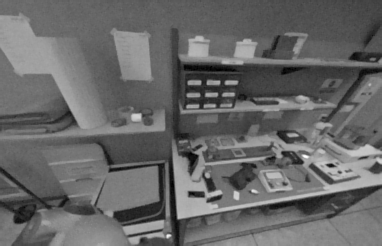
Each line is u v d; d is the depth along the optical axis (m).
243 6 0.788
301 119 1.386
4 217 1.349
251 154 1.075
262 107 0.911
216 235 1.191
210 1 0.750
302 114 1.346
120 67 0.864
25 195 1.382
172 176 1.646
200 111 0.829
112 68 0.861
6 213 1.380
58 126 0.742
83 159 1.193
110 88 0.929
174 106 1.027
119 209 0.892
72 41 0.592
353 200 1.253
